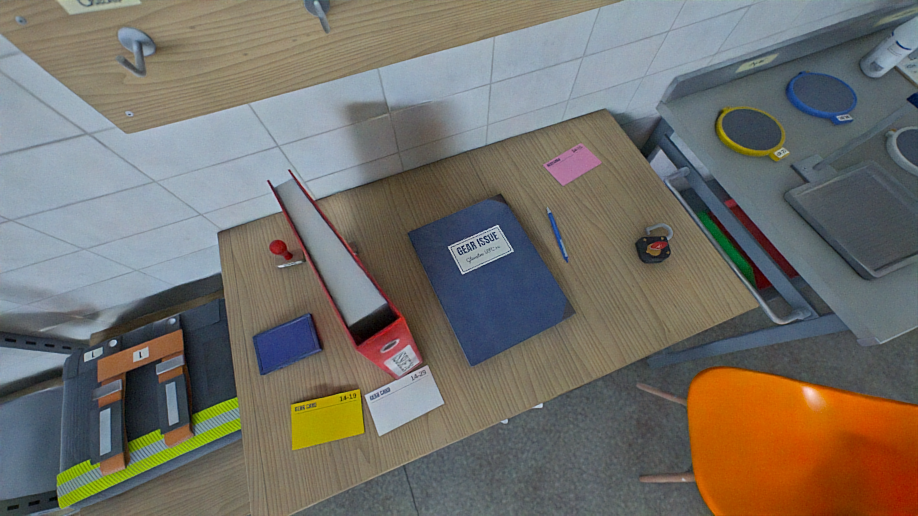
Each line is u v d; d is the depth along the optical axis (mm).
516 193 786
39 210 574
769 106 939
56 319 823
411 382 622
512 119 808
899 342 1563
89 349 777
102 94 447
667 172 1464
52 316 809
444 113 714
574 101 833
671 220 754
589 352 642
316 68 515
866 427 955
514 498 1337
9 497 845
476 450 1406
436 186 797
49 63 404
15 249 622
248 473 570
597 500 1331
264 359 630
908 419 867
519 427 1438
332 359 642
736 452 1013
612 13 652
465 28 548
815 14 900
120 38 404
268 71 493
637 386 1487
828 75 961
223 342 778
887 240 768
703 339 1575
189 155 582
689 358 1248
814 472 1003
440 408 606
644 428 1430
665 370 1522
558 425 1439
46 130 478
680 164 990
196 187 642
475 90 691
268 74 497
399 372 574
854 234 775
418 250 705
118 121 481
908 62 990
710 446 1018
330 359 643
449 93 673
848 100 924
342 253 406
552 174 804
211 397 728
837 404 998
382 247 735
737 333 1584
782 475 997
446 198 783
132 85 450
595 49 714
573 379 623
